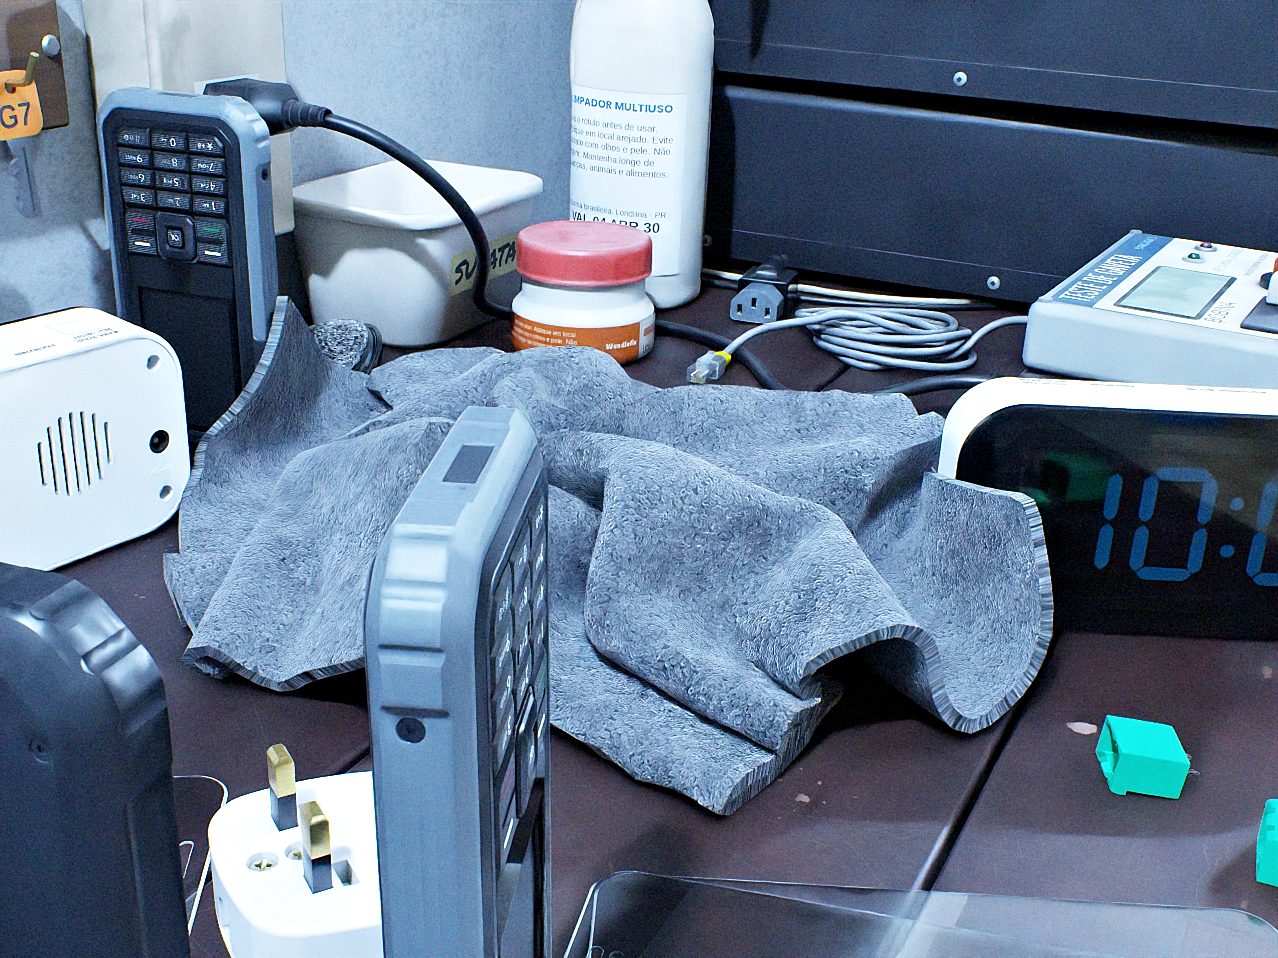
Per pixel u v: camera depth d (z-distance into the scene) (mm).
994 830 346
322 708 385
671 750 354
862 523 449
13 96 511
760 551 389
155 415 465
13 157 549
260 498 494
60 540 449
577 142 715
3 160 546
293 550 415
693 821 345
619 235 657
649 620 375
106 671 159
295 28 673
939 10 708
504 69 838
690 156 708
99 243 595
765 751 358
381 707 181
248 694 390
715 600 388
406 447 398
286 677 384
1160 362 528
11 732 160
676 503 380
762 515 387
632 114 692
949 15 706
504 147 855
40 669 157
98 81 570
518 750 210
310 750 367
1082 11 677
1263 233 686
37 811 163
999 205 735
